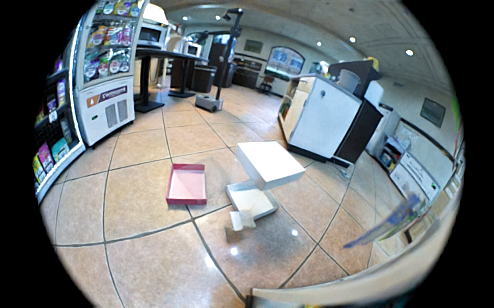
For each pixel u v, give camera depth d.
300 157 1.208
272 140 1.344
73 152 0.290
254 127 1.503
